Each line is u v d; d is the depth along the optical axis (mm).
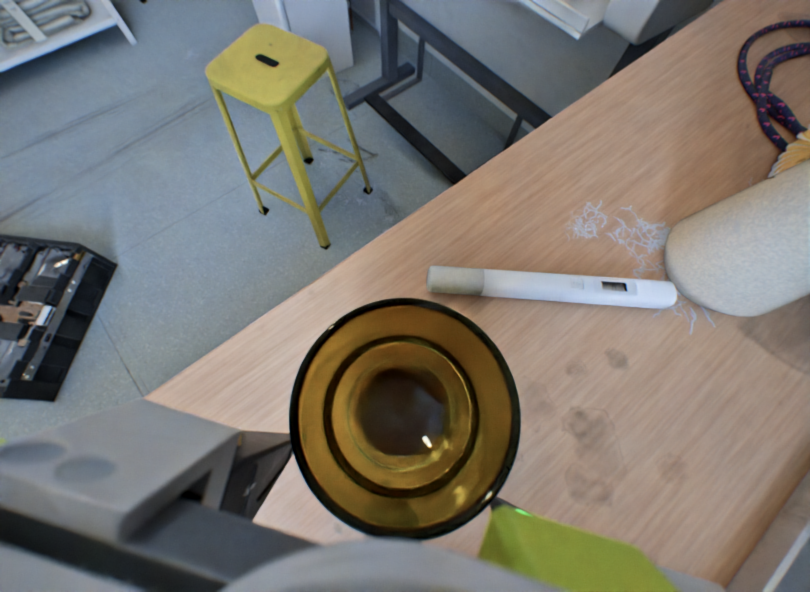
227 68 794
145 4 1760
